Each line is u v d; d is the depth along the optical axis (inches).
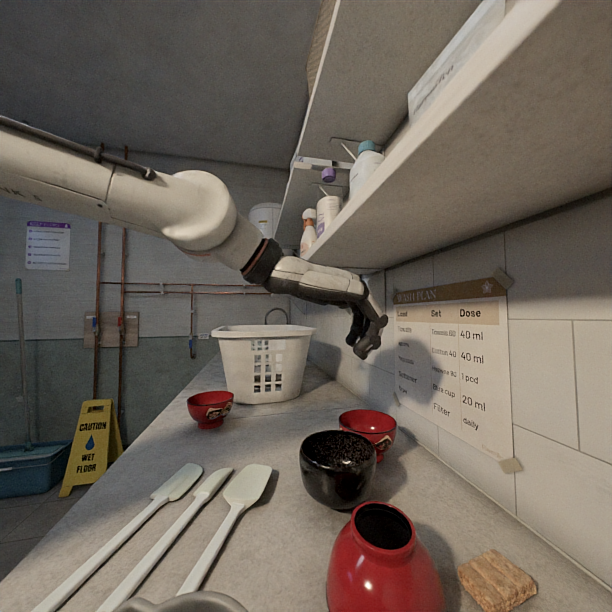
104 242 84.49
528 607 9.55
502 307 14.54
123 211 9.46
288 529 13.11
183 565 11.26
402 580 8.61
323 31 21.43
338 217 14.61
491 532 12.84
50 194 8.60
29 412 77.79
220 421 25.58
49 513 60.05
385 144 28.05
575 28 4.46
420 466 18.47
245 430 24.48
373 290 30.21
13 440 76.59
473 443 16.41
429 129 7.09
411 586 8.53
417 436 22.08
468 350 16.78
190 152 88.85
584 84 5.56
